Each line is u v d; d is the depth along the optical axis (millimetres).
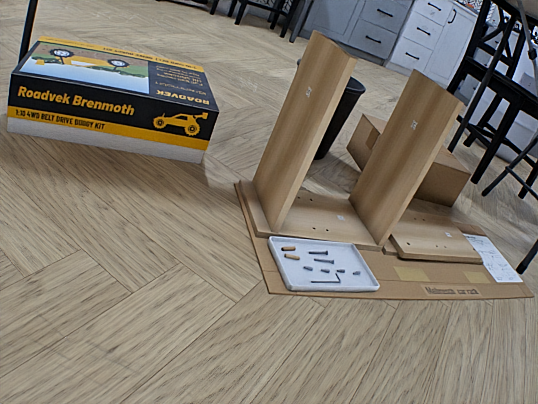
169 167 941
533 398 671
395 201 897
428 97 840
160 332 570
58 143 862
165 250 717
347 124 1663
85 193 761
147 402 469
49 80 788
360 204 1015
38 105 811
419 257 947
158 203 818
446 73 3580
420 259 974
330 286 753
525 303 984
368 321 738
